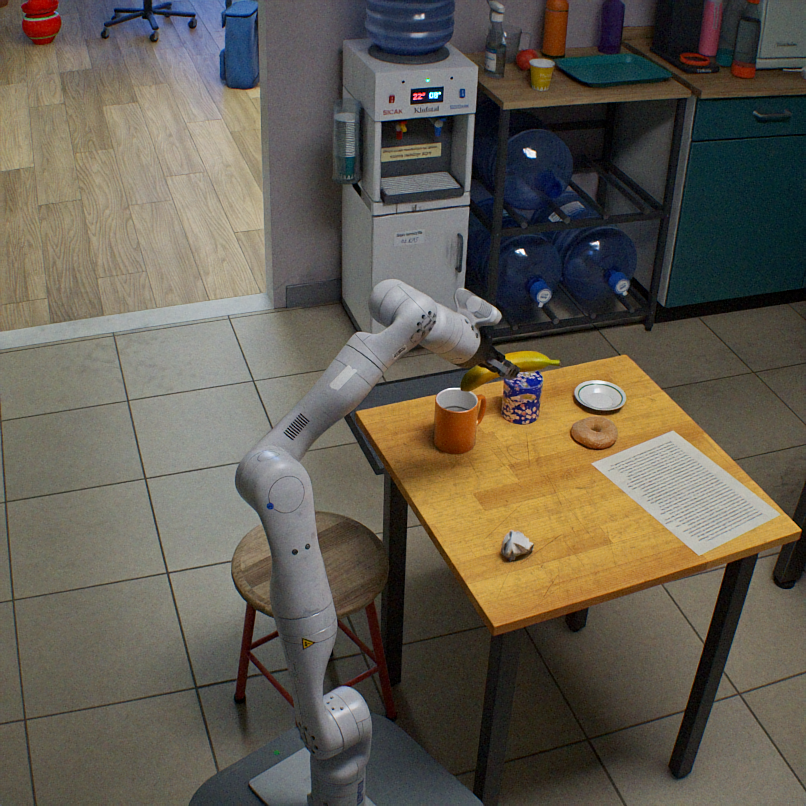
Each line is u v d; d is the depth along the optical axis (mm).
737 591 2064
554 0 3555
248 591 2208
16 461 3258
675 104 3603
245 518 3088
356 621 2782
